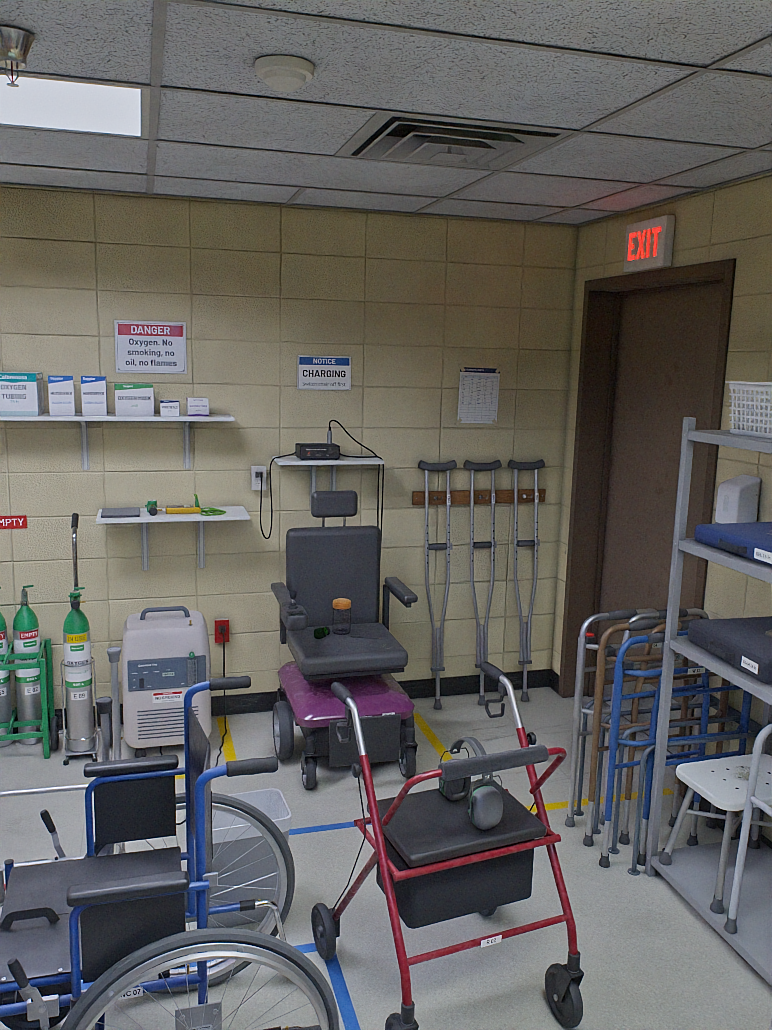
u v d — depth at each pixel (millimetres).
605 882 3029
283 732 3763
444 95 2266
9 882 2119
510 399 4455
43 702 3780
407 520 4421
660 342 4006
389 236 4135
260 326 4046
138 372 3931
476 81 2143
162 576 4132
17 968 1703
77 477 3945
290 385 4134
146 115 2521
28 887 2104
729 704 3336
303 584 3999
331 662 3630
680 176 3181
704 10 1672
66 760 3779
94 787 2247
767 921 2713
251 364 4066
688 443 2790
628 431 4289
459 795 2442
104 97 2358
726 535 2669
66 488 3941
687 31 1781
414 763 3675
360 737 2324
